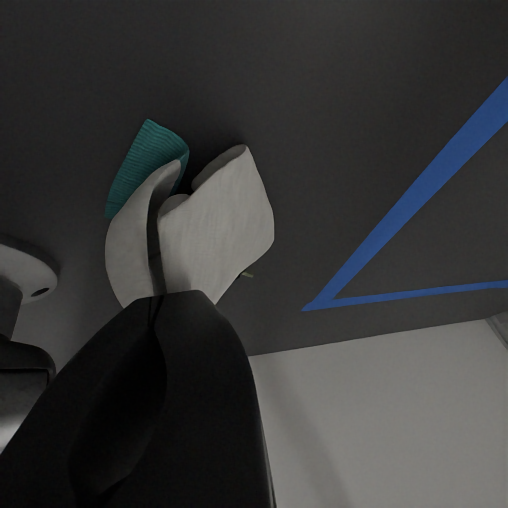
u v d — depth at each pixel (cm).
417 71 15.8
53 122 14.2
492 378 75.1
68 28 11.5
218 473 6.0
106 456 8.1
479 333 82.4
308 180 21.2
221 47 12.9
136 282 16.8
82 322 33.8
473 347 79.3
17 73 12.4
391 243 32.5
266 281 34.3
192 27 12.1
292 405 61.9
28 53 11.9
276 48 13.4
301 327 54.2
